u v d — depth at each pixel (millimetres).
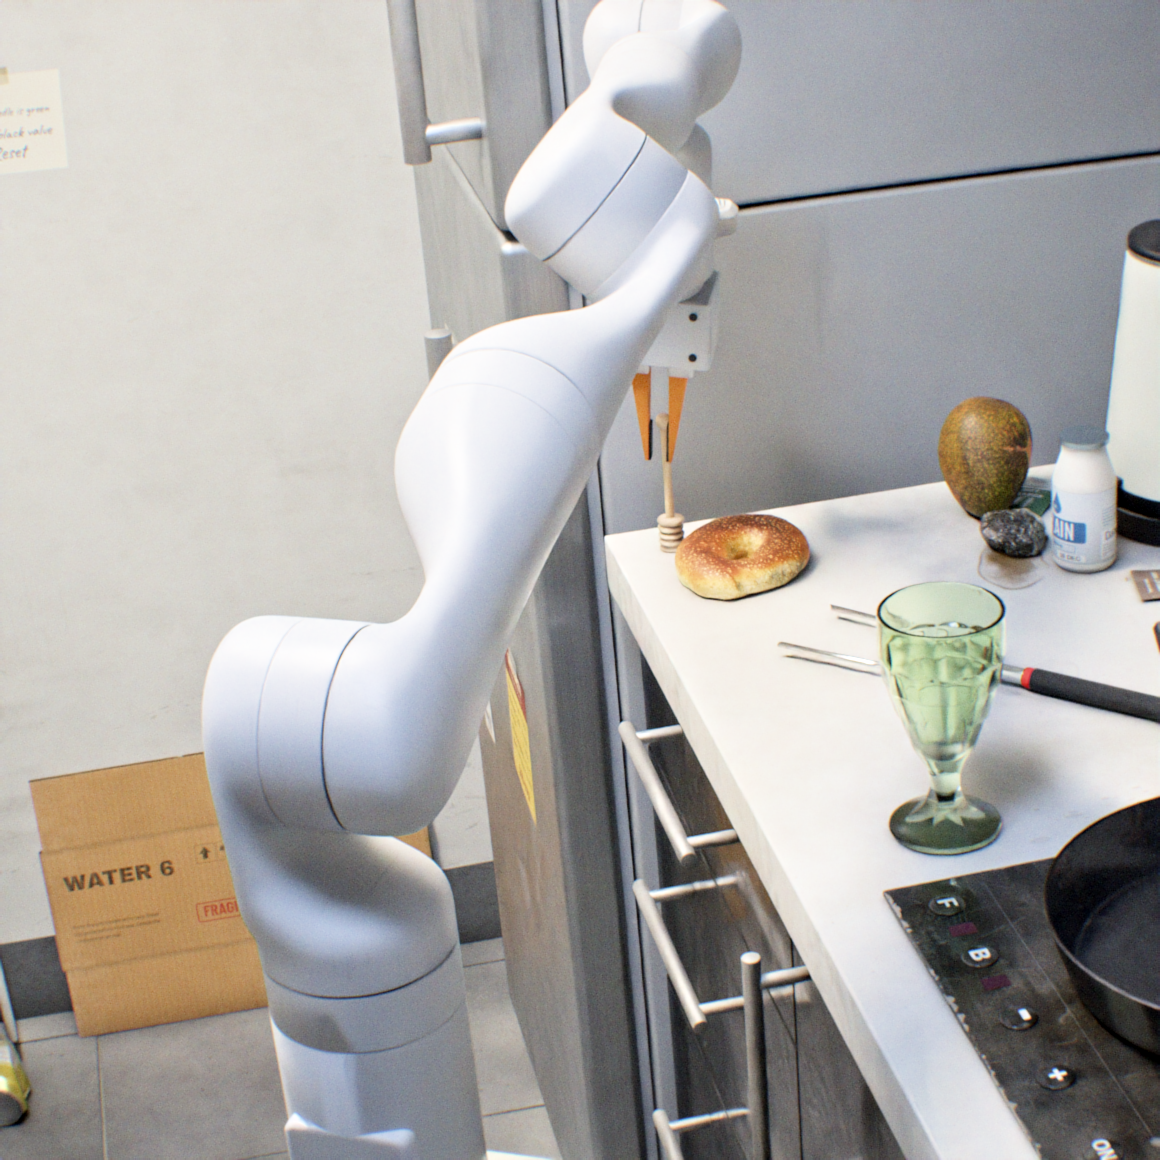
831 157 1888
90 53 2469
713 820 1760
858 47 1856
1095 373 2008
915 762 1551
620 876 2119
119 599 2719
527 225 1337
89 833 2806
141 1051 2833
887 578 1799
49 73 2468
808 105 1867
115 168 2523
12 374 2591
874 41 1856
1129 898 1368
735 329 1931
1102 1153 1172
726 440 1968
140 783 2801
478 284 2026
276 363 2644
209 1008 2884
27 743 2767
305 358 2648
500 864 2641
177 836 2825
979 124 1900
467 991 2893
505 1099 2694
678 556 1820
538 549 1149
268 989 1108
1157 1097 1209
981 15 1864
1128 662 1646
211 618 2750
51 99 2479
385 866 1107
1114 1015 1240
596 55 1617
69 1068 2812
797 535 1821
